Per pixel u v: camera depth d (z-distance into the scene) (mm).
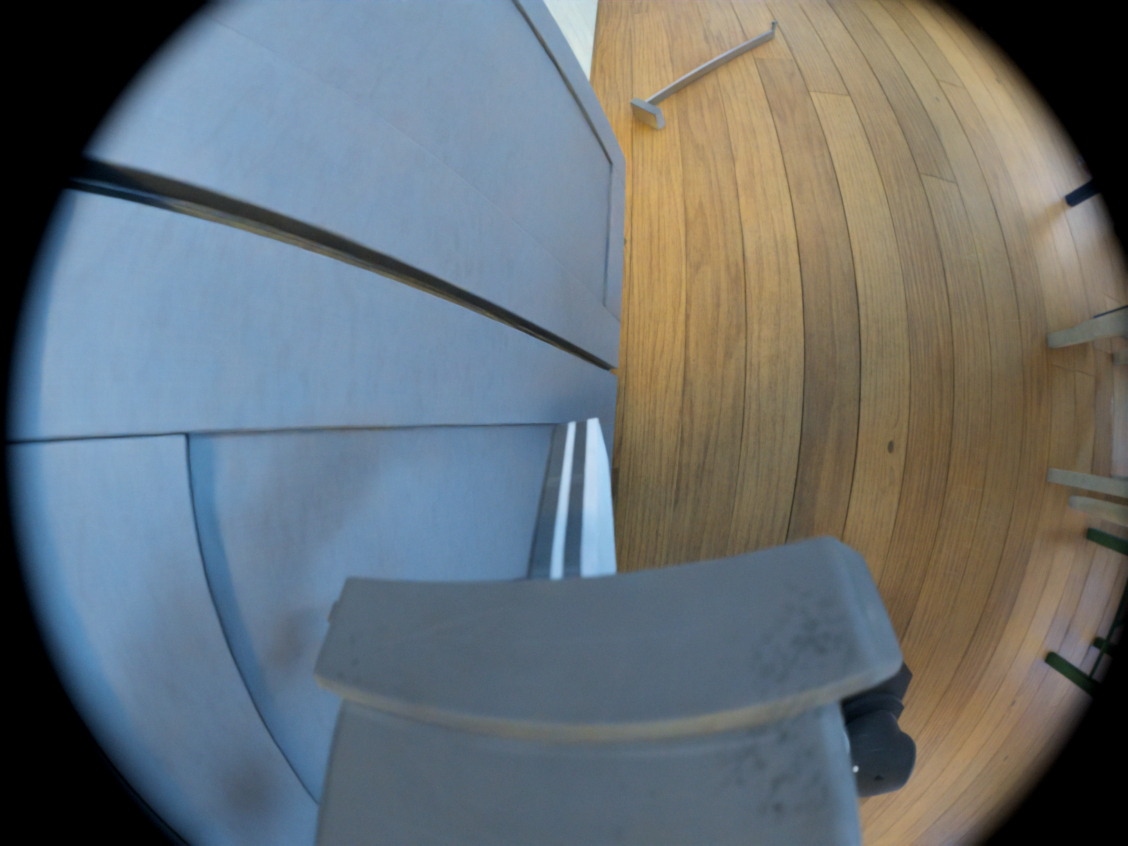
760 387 665
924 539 513
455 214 205
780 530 658
